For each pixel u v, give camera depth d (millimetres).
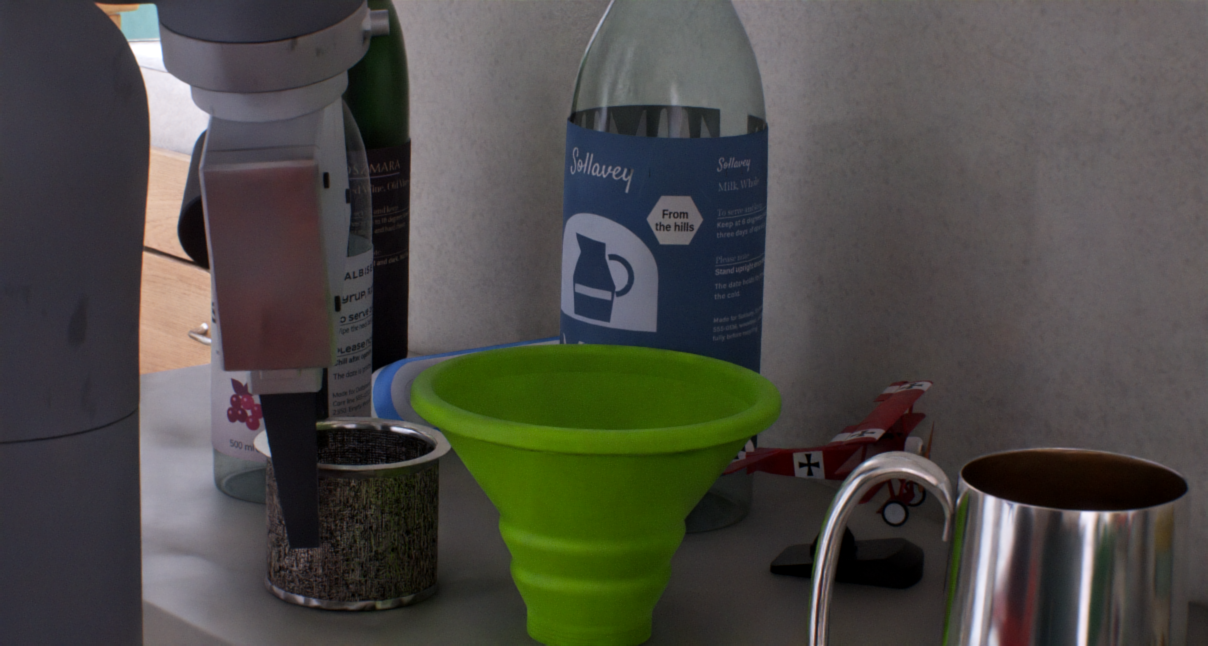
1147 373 1277
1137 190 1269
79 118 731
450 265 1631
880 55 1372
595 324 1313
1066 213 1301
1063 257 1305
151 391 1537
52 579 751
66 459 747
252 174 1099
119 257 749
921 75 1355
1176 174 1252
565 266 1328
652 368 1233
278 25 1100
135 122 747
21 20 731
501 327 1605
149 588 1233
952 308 1359
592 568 1158
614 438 1109
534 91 1560
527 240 1579
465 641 1183
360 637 1183
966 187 1343
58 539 750
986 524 988
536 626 1184
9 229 725
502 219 1593
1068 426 1315
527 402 1226
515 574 1181
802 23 1407
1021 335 1329
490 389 1220
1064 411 1316
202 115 4770
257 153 1105
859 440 1213
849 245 1403
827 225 1412
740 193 1302
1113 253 1284
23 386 736
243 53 1104
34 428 740
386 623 1201
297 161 1099
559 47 1541
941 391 1370
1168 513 982
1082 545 973
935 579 1274
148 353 4915
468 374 1212
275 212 1107
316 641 1177
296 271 1118
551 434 1110
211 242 1112
